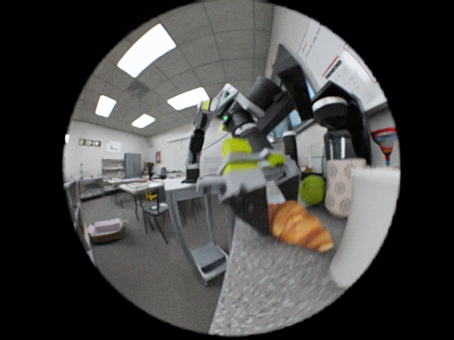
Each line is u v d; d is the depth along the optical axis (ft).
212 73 4.155
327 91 0.353
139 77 2.140
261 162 0.350
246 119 0.485
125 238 1.521
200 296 0.666
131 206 4.567
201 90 5.766
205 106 0.854
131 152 9.424
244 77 4.661
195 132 1.314
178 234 0.988
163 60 1.952
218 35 1.309
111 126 4.701
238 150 0.314
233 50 2.385
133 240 1.729
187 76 3.968
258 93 0.359
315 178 0.448
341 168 0.237
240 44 1.947
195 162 1.694
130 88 2.427
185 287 0.844
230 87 0.471
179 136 11.719
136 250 1.348
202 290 0.881
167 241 2.618
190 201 7.959
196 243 2.921
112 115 3.393
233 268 0.172
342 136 0.410
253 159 0.365
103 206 2.307
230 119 0.533
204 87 5.492
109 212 2.292
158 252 1.835
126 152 7.684
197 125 1.213
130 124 6.901
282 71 0.167
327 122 0.568
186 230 3.731
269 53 2.225
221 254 1.831
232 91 0.457
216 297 0.710
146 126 9.163
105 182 4.456
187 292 0.693
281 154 0.399
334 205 0.261
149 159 12.804
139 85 2.749
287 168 0.448
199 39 1.379
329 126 0.627
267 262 0.179
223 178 0.286
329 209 0.294
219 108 0.607
